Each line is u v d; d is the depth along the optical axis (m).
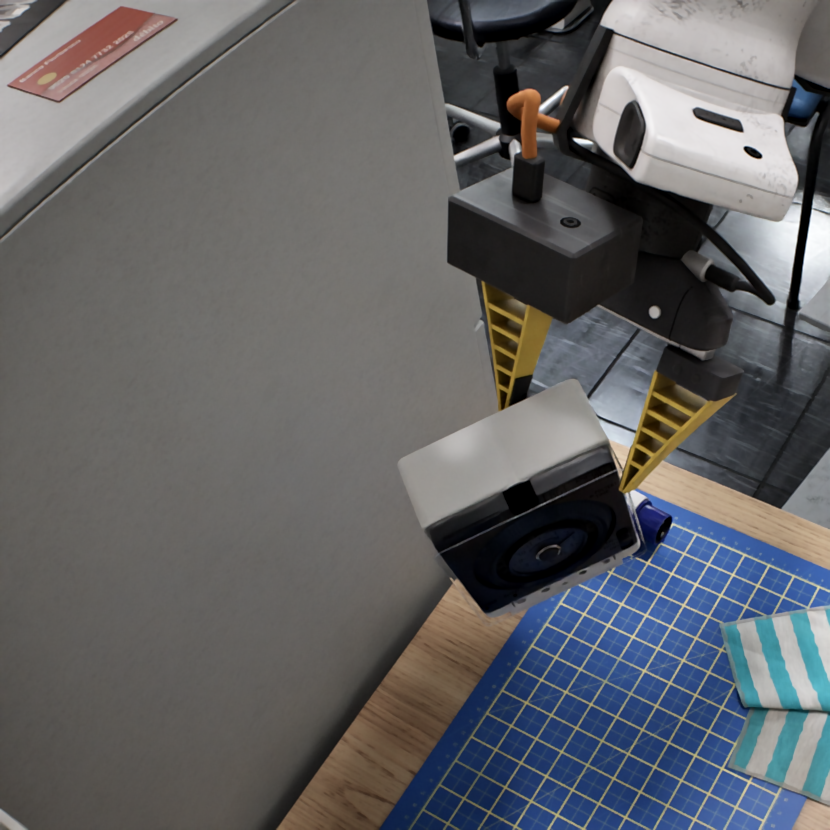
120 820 0.711
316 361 0.708
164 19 0.523
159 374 0.580
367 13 0.597
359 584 0.886
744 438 2.035
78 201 0.477
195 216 0.552
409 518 0.917
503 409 0.551
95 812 0.682
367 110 0.640
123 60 0.503
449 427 0.913
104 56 0.508
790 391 2.092
